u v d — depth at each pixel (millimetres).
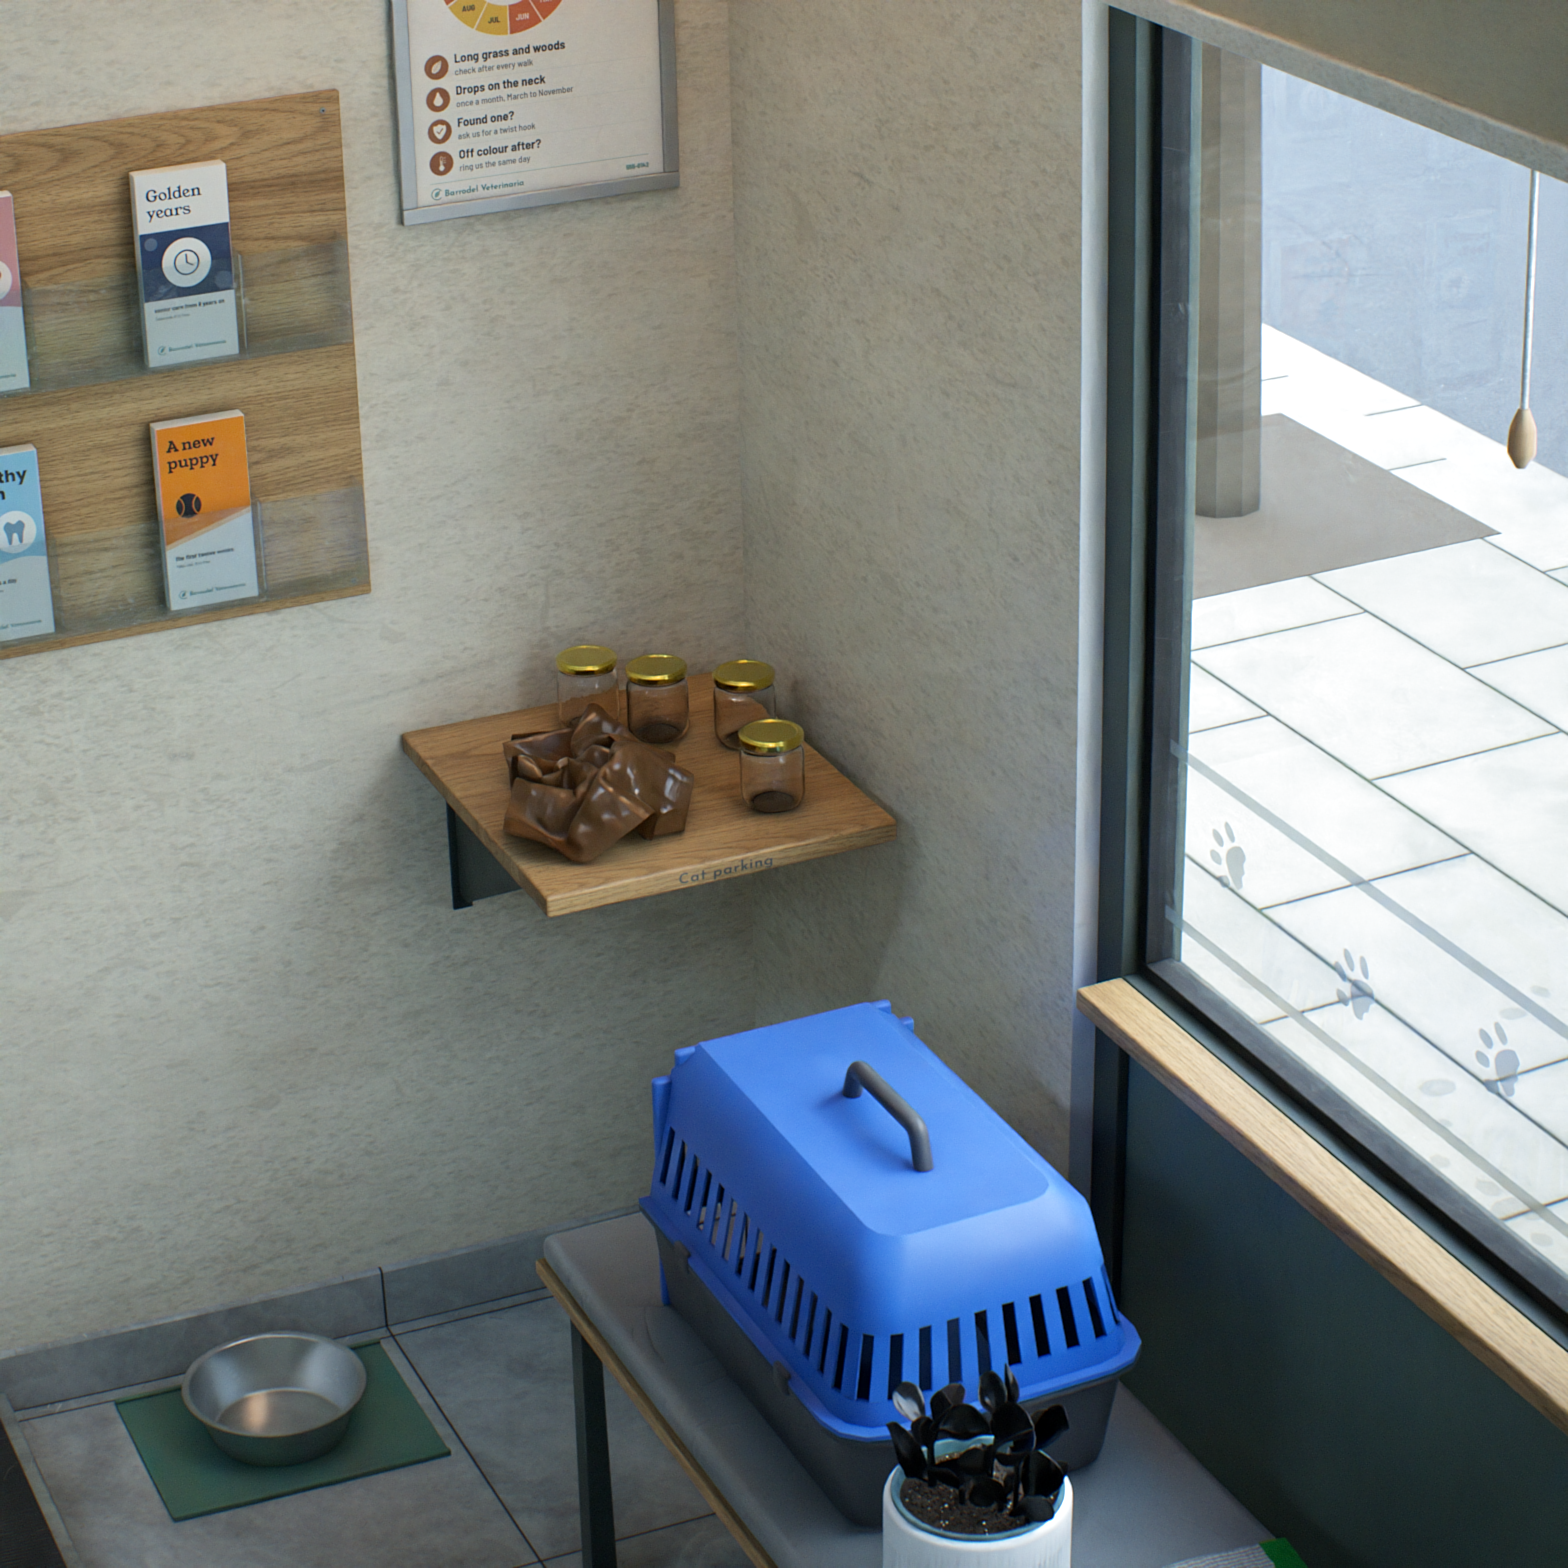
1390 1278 2832
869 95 3481
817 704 3865
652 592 3965
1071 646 3266
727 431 3941
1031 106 3163
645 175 3790
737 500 3974
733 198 3852
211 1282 4010
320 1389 3970
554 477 3869
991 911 3526
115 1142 3899
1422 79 2488
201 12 3537
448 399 3787
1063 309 3171
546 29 3693
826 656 3819
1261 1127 3049
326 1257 4064
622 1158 4193
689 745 3831
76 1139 3877
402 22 3618
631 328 3851
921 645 3582
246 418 3683
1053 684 3314
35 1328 3931
